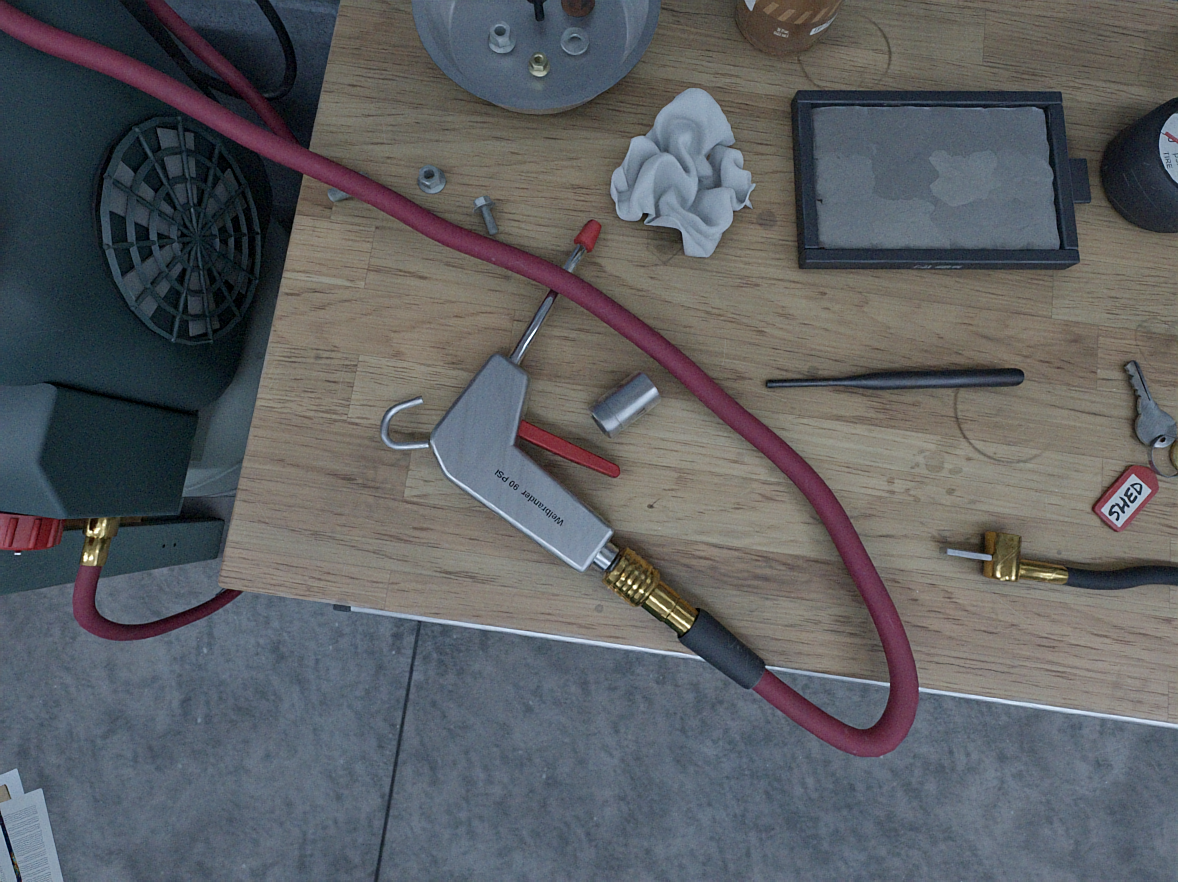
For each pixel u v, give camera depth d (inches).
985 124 13.72
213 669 47.79
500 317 13.46
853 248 13.35
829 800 46.97
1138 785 47.31
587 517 12.04
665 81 14.22
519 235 13.71
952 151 13.65
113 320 13.84
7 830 46.01
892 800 47.01
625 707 47.70
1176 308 13.63
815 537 12.91
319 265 13.58
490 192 13.83
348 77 14.16
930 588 12.80
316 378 13.25
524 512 12.02
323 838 46.30
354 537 12.83
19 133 11.71
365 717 47.44
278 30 16.09
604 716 47.60
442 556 12.79
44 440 13.33
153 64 14.04
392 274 13.57
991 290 13.64
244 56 23.05
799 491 13.03
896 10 14.51
